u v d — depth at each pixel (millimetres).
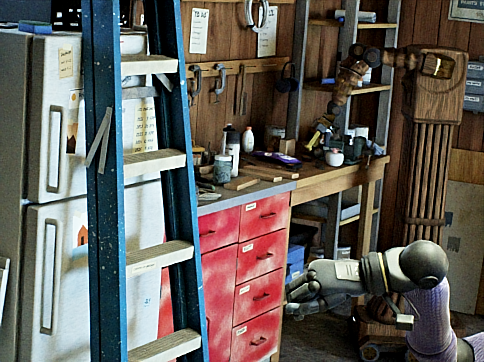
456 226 6821
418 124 5644
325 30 6893
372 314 5827
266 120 6410
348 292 1720
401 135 7006
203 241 4713
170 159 3856
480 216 6758
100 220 3650
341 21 6557
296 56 6545
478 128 6774
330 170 5677
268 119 6429
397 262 1732
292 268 5905
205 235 4651
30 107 3580
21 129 3587
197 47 5657
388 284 1724
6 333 3718
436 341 1836
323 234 7275
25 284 3656
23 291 3667
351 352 5922
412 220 5710
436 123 5597
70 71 3617
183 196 4005
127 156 3754
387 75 6940
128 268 3671
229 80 5985
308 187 5514
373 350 5758
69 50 3597
